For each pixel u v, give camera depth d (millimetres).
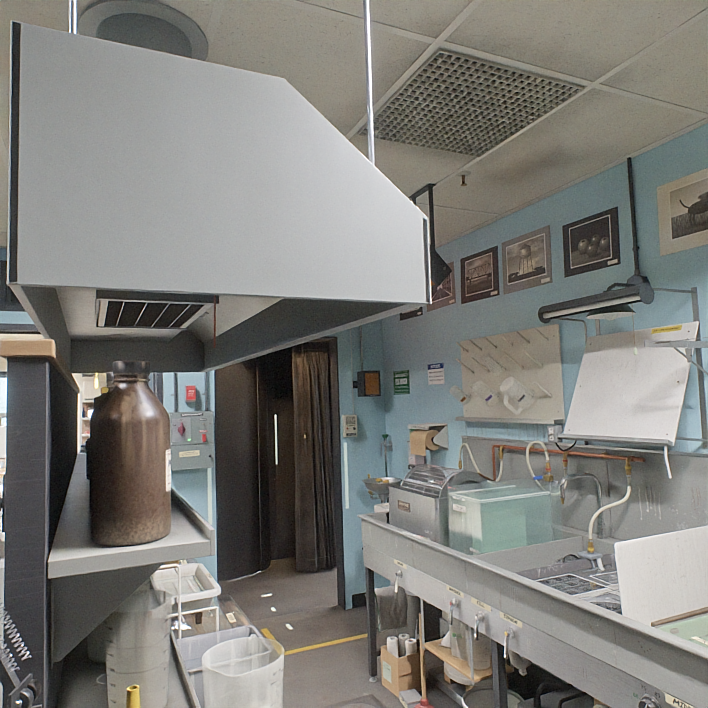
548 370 2943
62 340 1592
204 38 1581
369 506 4491
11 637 596
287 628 4015
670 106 2072
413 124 2123
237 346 1913
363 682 3215
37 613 607
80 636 692
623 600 1761
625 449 2526
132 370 707
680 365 2192
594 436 2380
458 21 1562
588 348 2657
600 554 2410
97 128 672
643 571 1813
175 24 1519
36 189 640
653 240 2420
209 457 3916
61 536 735
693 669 1488
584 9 1536
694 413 2254
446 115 2070
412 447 3918
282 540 5826
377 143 2302
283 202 762
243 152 745
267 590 4840
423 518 2920
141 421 685
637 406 2289
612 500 2594
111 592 710
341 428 4446
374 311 940
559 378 2874
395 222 832
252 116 754
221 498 5178
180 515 849
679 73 1863
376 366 4617
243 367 5392
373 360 4611
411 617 3595
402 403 4363
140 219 684
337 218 793
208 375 4055
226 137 737
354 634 3875
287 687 3186
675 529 2315
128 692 687
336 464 4473
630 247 2523
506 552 2477
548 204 2976
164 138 704
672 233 2334
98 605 703
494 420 3237
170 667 928
